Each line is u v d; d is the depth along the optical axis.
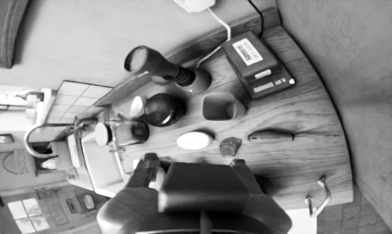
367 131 0.147
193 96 0.416
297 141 0.283
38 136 0.904
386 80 0.080
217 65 0.380
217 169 0.070
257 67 0.244
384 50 0.065
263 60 0.238
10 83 0.257
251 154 0.334
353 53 0.113
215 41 0.340
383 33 0.054
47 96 0.409
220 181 0.055
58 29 0.183
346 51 0.124
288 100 0.294
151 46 0.334
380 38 0.061
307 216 0.378
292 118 0.290
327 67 0.207
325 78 0.243
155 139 0.488
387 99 0.088
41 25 0.154
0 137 0.607
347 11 0.075
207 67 0.395
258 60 0.242
